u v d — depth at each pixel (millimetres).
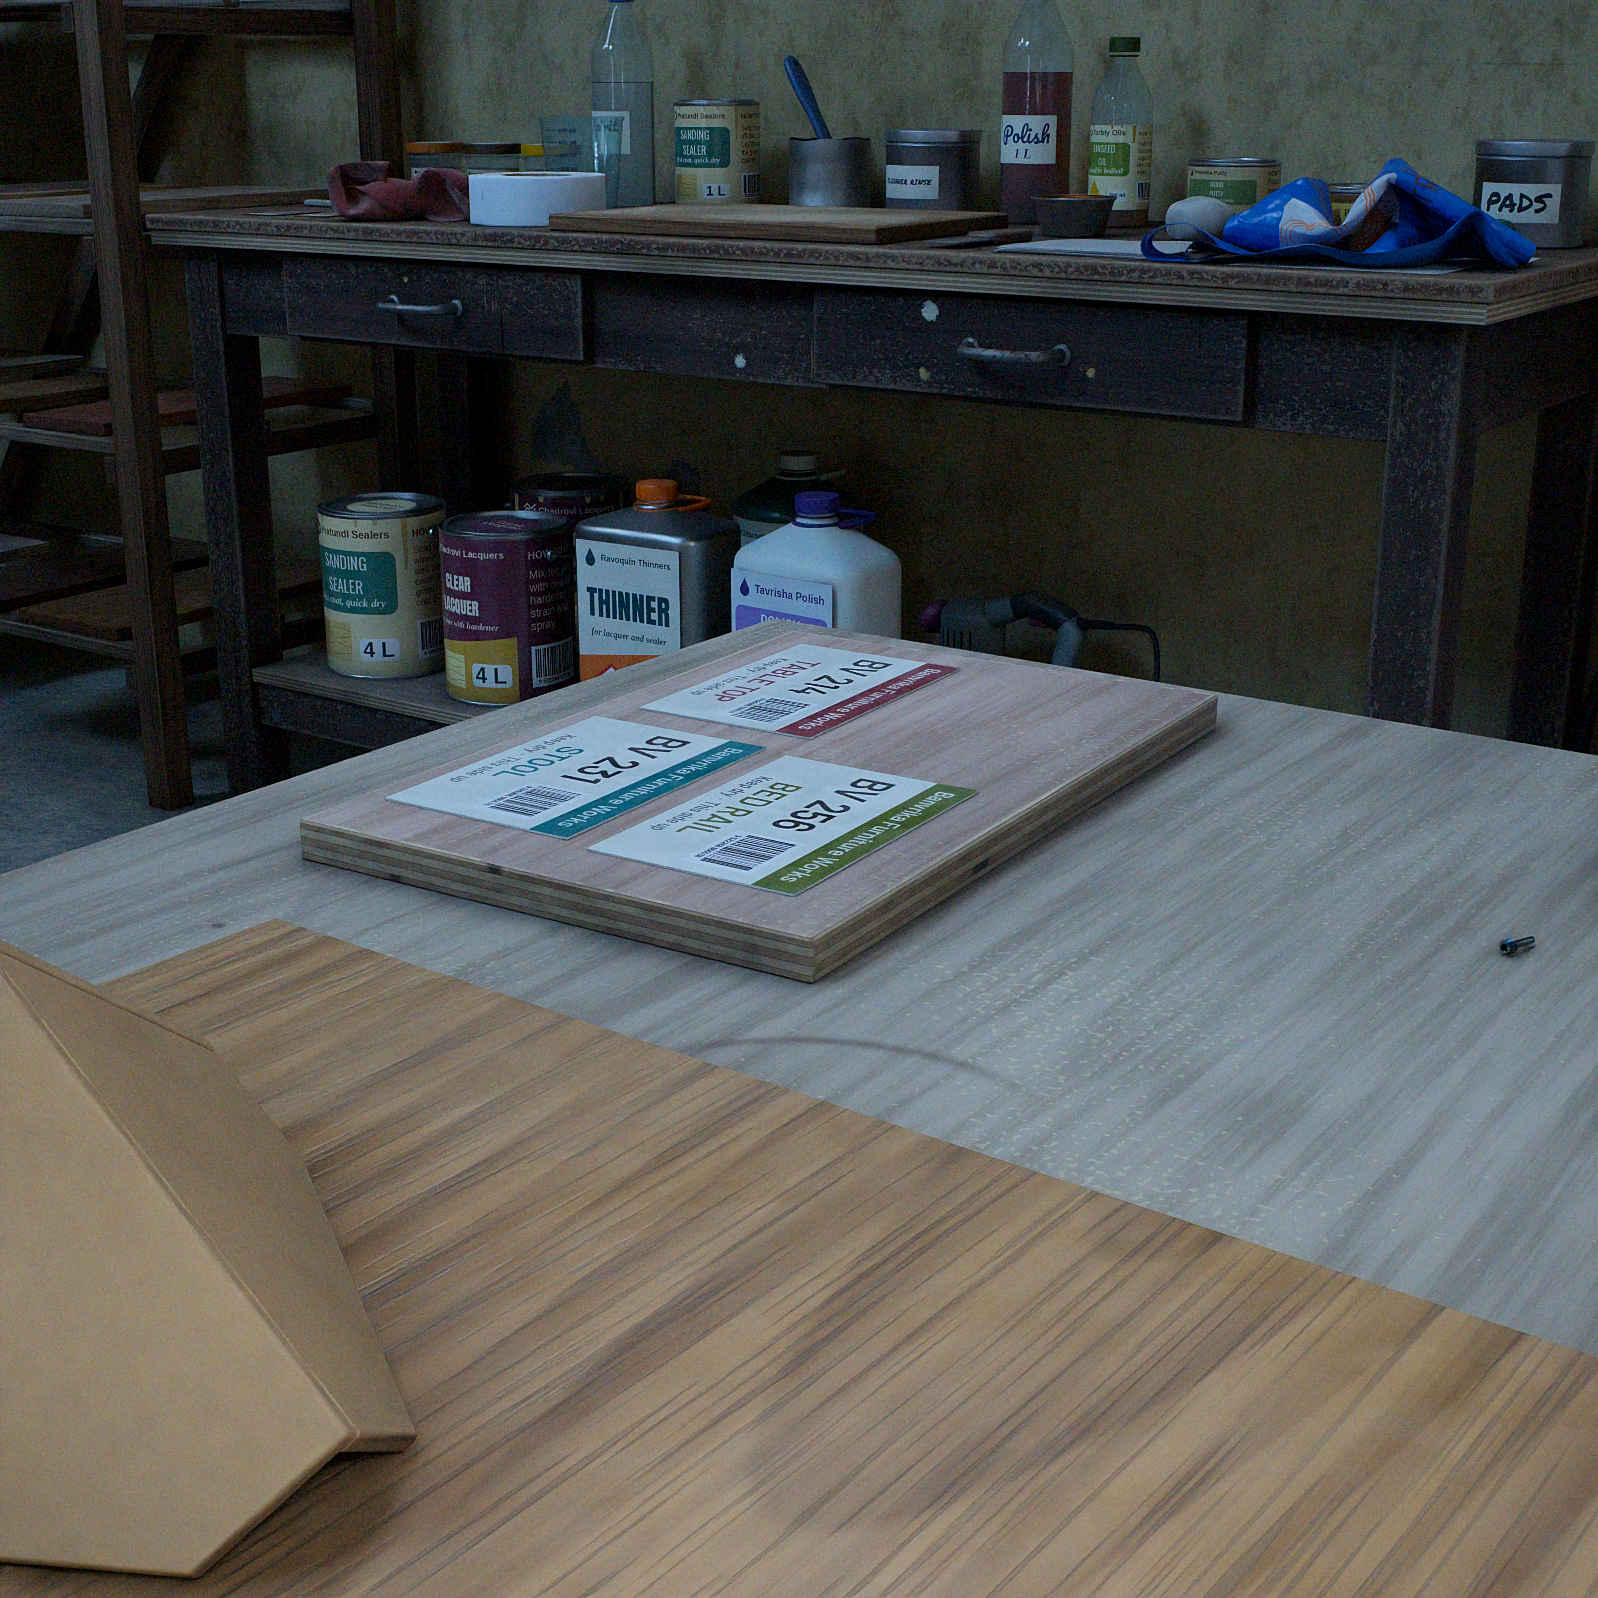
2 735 3366
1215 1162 446
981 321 2107
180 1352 286
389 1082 425
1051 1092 477
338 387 3275
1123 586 2706
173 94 3456
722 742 683
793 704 724
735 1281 354
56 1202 294
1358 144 2396
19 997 305
